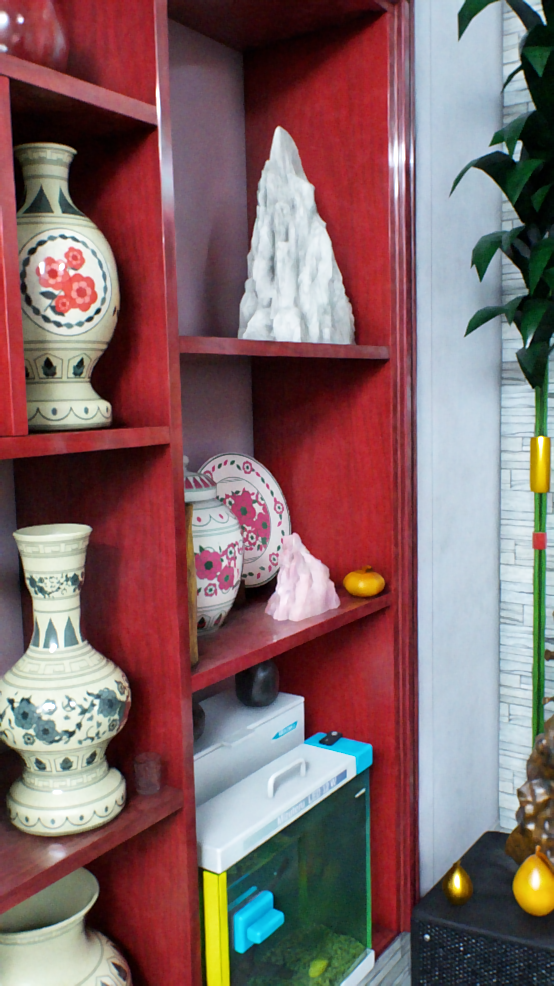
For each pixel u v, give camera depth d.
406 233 1.397
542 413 1.622
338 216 1.433
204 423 1.468
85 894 1.063
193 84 1.407
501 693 1.869
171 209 0.977
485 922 1.328
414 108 1.403
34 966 0.985
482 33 1.644
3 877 0.862
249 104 1.507
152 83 0.955
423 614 1.556
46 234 0.886
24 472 1.145
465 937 1.330
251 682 1.386
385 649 1.470
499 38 1.710
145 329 0.999
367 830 1.409
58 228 0.893
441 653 1.626
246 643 1.177
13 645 1.171
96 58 0.997
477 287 1.681
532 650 1.820
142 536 1.036
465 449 1.671
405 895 1.525
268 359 1.281
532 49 1.279
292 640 1.216
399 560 1.455
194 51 1.405
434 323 1.537
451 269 1.583
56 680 0.929
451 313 1.592
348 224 1.424
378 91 1.369
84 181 1.028
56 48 0.889
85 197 1.030
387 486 1.435
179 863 1.059
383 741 1.491
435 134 1.506
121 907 1.128
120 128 0.961
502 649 1.857
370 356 1.354
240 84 1.503
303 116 1.450
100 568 1.083
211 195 1.455
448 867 1.699
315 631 1.263
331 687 1.540
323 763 1.322
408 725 1.487
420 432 1.513
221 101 1.465
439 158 1.522
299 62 1.443
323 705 1.554
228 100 1.479
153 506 1.021
